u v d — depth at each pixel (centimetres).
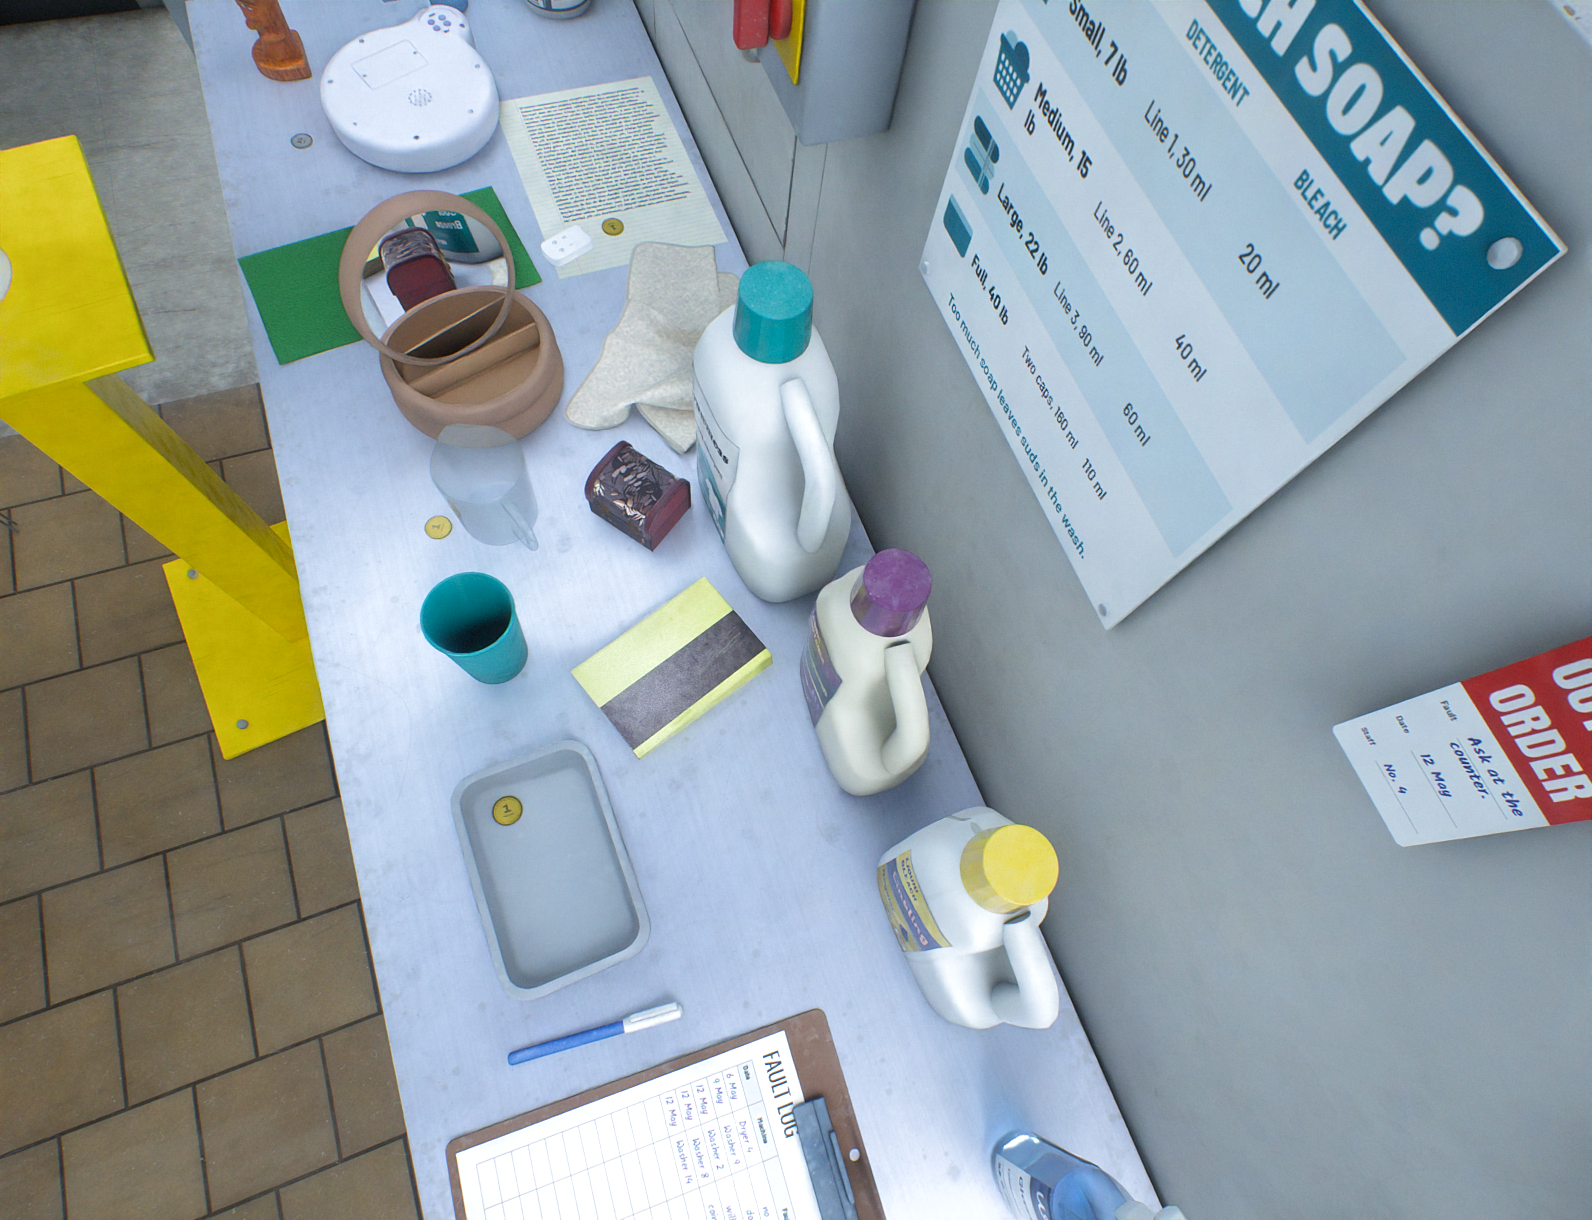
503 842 74.4
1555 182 24.7
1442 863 35.2
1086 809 63.0
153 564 172.2
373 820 74.3
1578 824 29.5
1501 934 33.6
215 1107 140.4
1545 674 27.7
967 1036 73.2
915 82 55.5
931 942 64.4
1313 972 44.7
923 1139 70.0
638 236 101.1
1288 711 40.8
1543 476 27.3
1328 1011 44.5
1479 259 26.4
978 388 59.6
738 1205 66.6
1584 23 23.1
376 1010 148.0
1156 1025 62.7
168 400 185.8
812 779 79.8
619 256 99.7
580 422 90.6
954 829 59.4
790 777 79.7
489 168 102.4
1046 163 44.4
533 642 81.7
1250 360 35.8
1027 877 53.3
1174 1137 65.3
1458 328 27.6
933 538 74.9
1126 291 41.6
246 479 181.1
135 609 168.5
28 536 171.5
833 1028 72.3
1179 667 47.7
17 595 167.0
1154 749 52.4
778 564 76.9
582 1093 68.3
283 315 91.3
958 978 65.1
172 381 187.5
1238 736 44.7
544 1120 67.3
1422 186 27.4
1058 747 64.3
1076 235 43.9
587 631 82.7
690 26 96.9
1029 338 50.6
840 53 53.6
